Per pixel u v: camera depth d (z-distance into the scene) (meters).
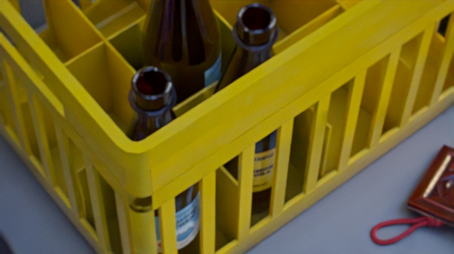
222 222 0.947
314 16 1.018
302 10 1.030
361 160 0.984
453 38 0.926
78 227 0.958
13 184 0.995
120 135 0.716
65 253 0.959
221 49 0.991
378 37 0.828
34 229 0.971
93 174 0.816
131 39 0.968
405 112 0.973
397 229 0.976
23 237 0.966
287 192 0.988
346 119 0.900
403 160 1.014
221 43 0.984
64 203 0.952
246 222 0.910
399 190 0.997
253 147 0.818
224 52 0.989
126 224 0.816
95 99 0.997
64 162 0.870
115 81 0.978
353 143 1.016
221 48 0.990
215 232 0.965
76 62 0.938
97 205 0.858
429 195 0.977
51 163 0.925
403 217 0.982
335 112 1.034
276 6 1.068
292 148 0.981
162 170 0.751
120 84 0.971
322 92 0.830
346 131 0.914
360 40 0.811
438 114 1.033
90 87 0.979
